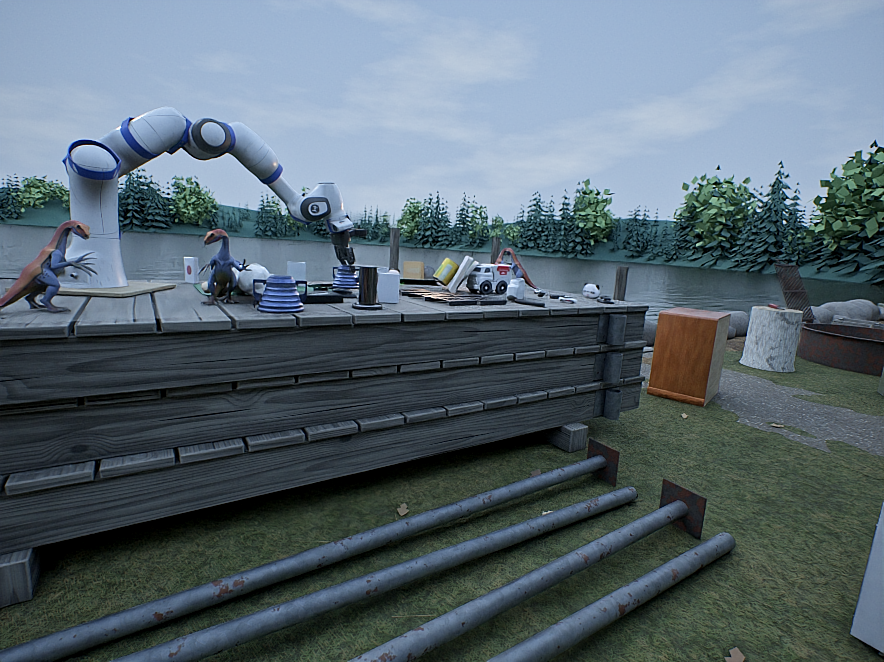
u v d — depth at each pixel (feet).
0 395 2.790
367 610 3.047
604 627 3.025
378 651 2.527
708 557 3.620
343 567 3.433
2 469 2.941
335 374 3.980
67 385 2.959
